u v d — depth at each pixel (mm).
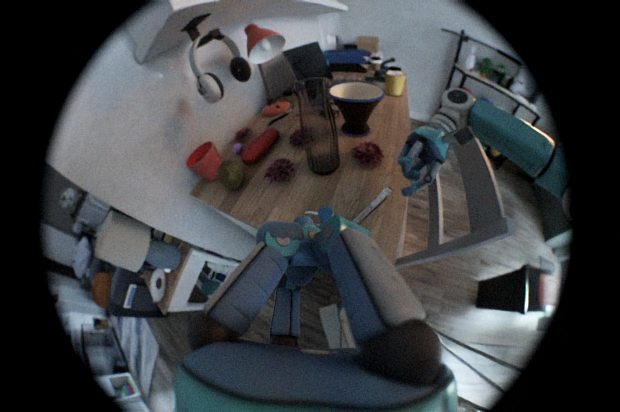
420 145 192
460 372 390
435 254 285
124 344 823
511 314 396
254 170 417
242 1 123
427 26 475
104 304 969
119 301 494
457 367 421
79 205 1270
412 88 1143
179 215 453
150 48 109
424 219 942
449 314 623
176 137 352
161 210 382
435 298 702
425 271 796
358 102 276
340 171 352
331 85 586
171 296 504
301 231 66
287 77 674
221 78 385
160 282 523
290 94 627
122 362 614
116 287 499
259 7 191
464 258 740
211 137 472
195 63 185
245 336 838
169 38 126
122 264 295
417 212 977
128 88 152
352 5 582
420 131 194
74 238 1123
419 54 771
